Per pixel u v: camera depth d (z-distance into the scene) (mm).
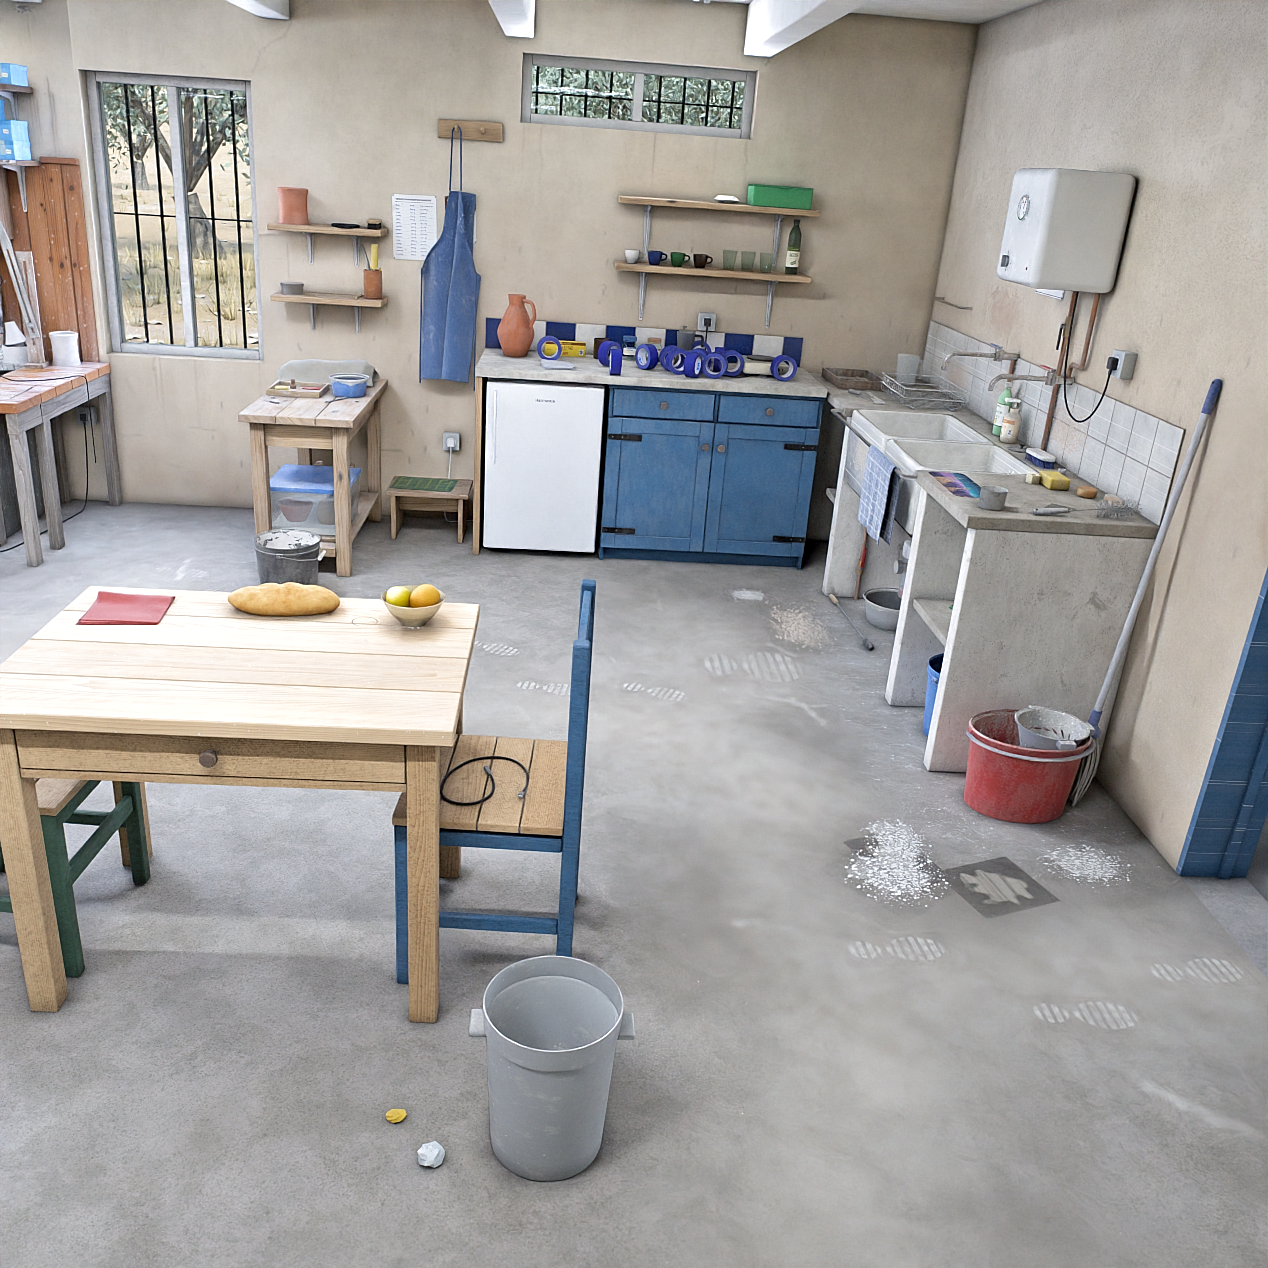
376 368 5629
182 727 2128
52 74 5055
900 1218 2079
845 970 2734
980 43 5107
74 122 5136
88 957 2589
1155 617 3416
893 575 5187
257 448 4780
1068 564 3439
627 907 2911
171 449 5740
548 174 5314
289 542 4789
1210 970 2824
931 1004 2639
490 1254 1954
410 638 2554
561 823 2432
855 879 3098
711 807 3401
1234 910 3076
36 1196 1993
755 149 5310
